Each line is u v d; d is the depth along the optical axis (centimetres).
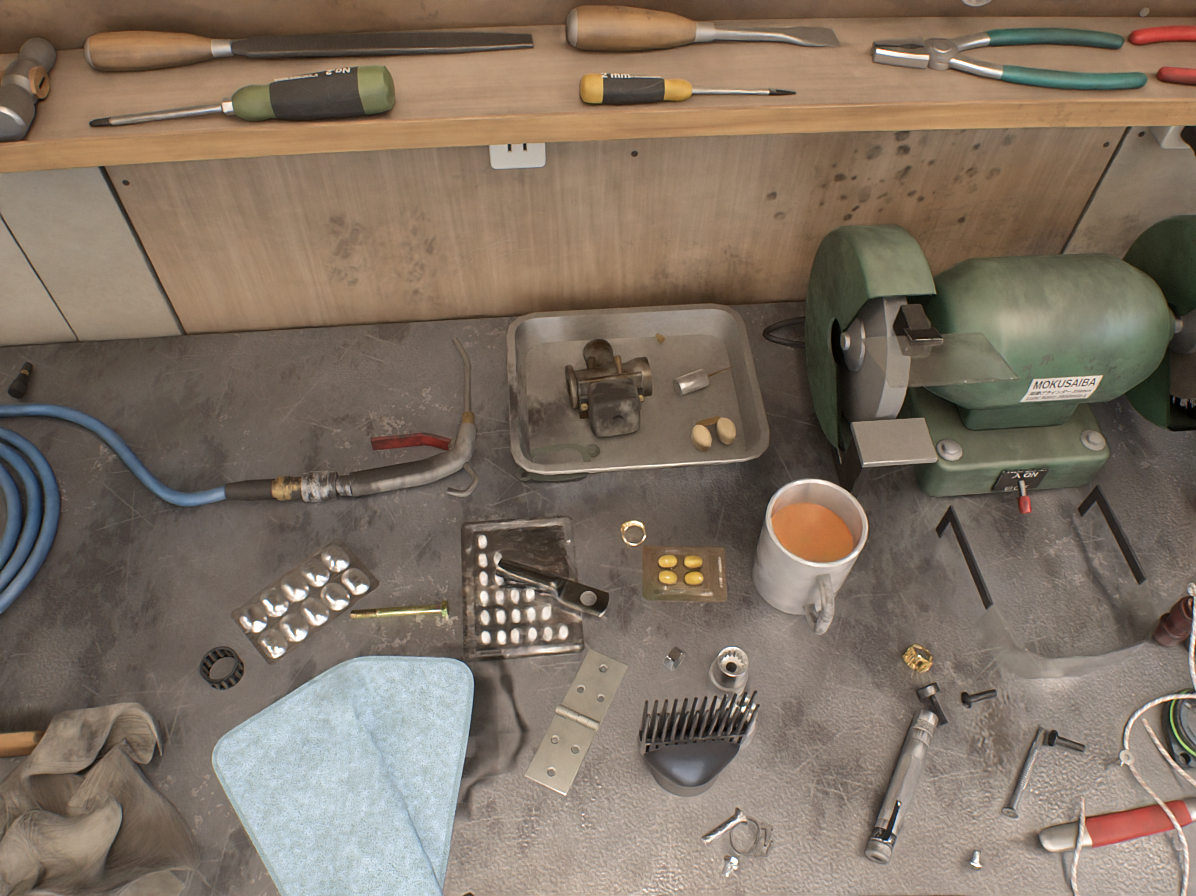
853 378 80.9
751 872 68.6
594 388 87.0
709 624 79.6
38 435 88.8
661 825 70.3
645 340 96.7
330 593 79.7
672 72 67.1
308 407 91.3
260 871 67.7
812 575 73.8
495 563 82.4
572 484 87.1
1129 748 74.2
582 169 84.5
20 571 79.5
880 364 74.2
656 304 99.8
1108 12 73.0
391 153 81.1
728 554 83.4
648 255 93.9
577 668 77.2
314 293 93.8
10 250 85.4
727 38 68.6
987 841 70.0
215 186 82.1
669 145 83.2
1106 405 93.8
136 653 76.8
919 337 67.4
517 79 66.2
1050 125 66.8
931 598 81.4
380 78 61.1
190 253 88.0
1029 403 79.3
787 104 65.3
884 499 86.9
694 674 77.1
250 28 68.1
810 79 67.0
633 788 71.8
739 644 78.6
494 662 77.2
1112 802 71.7
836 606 80.8
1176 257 79.8
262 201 83.9
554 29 69.8
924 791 72.1
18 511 83.0
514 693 75.8
